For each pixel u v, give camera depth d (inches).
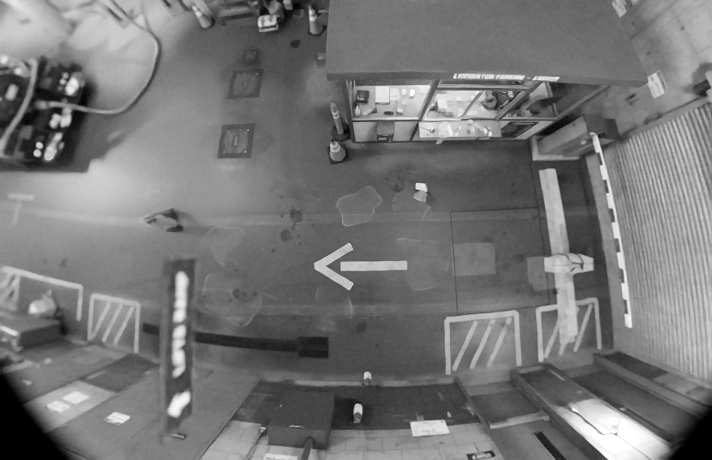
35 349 110.17
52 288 149.38
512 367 137.11
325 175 177.11
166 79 204.69
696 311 90.22
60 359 109.25
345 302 152.18
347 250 161.88
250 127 188.93
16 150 146.85
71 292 149.40
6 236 160.53
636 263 130.44
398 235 164.40
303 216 168.74
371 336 145.75
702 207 94.62
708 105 91.78
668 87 113.42
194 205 171.19
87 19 236.84
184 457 69.33
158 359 138.50
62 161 182.60
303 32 215.85
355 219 167.87
